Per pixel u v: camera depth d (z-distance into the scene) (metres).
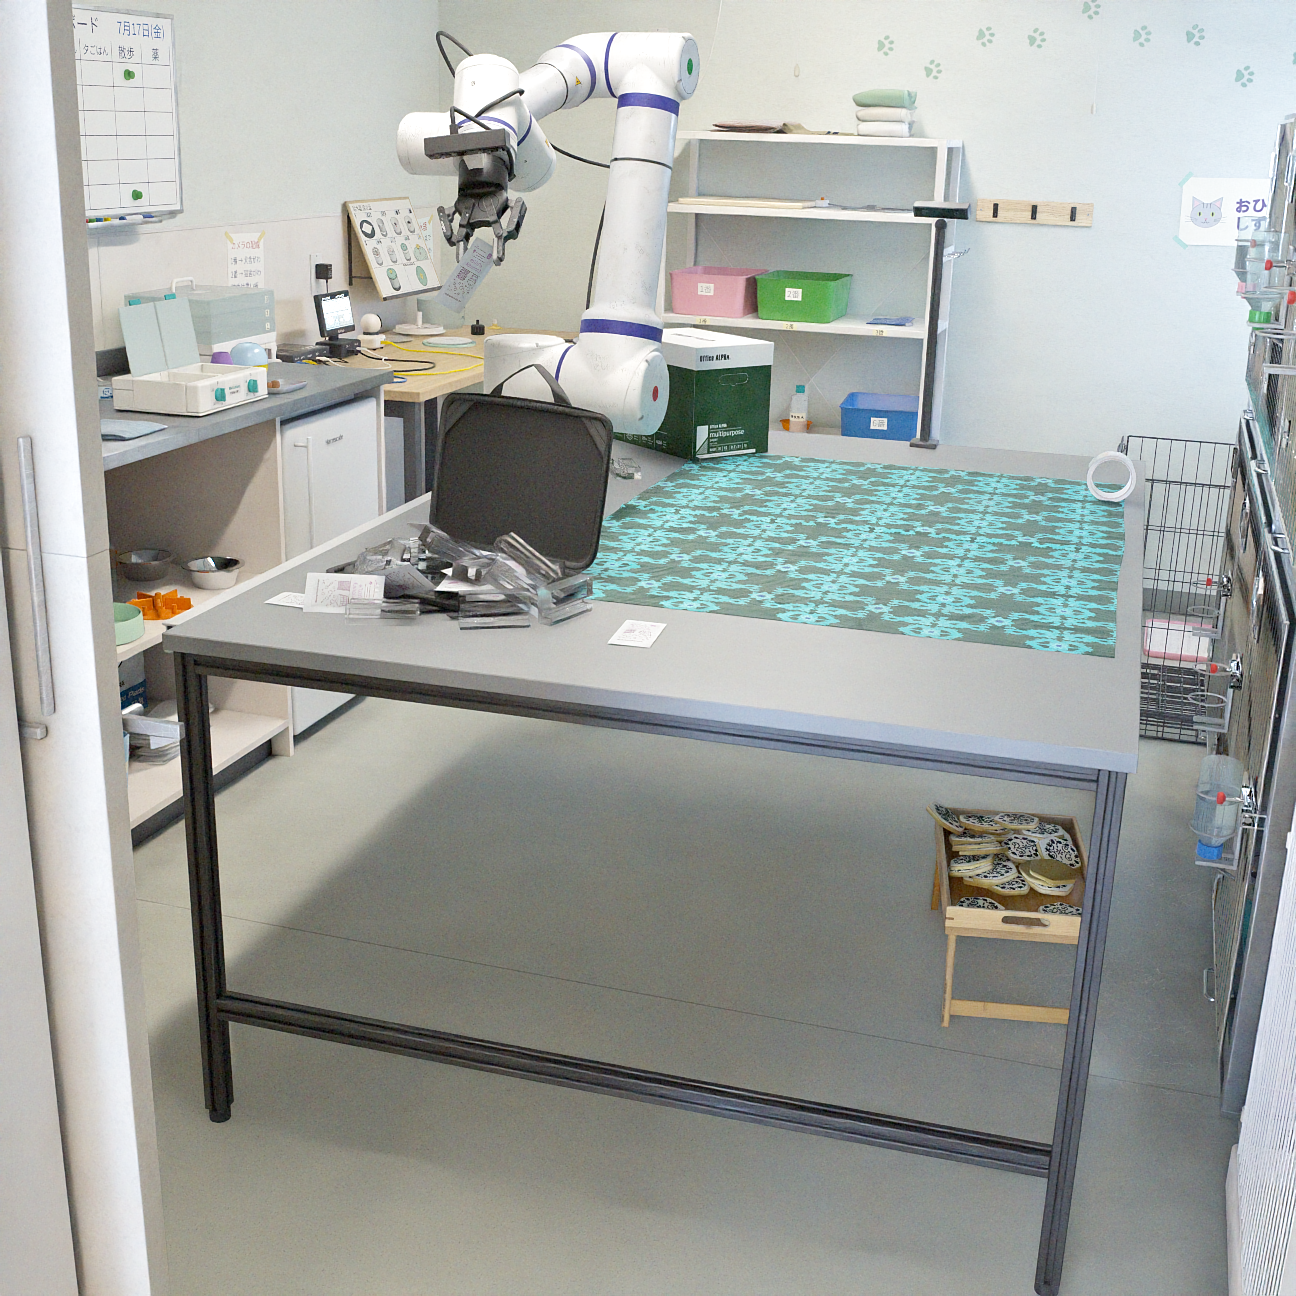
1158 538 5.234
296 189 4.712
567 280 5.585
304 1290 2.123
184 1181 2.334
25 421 1.198
